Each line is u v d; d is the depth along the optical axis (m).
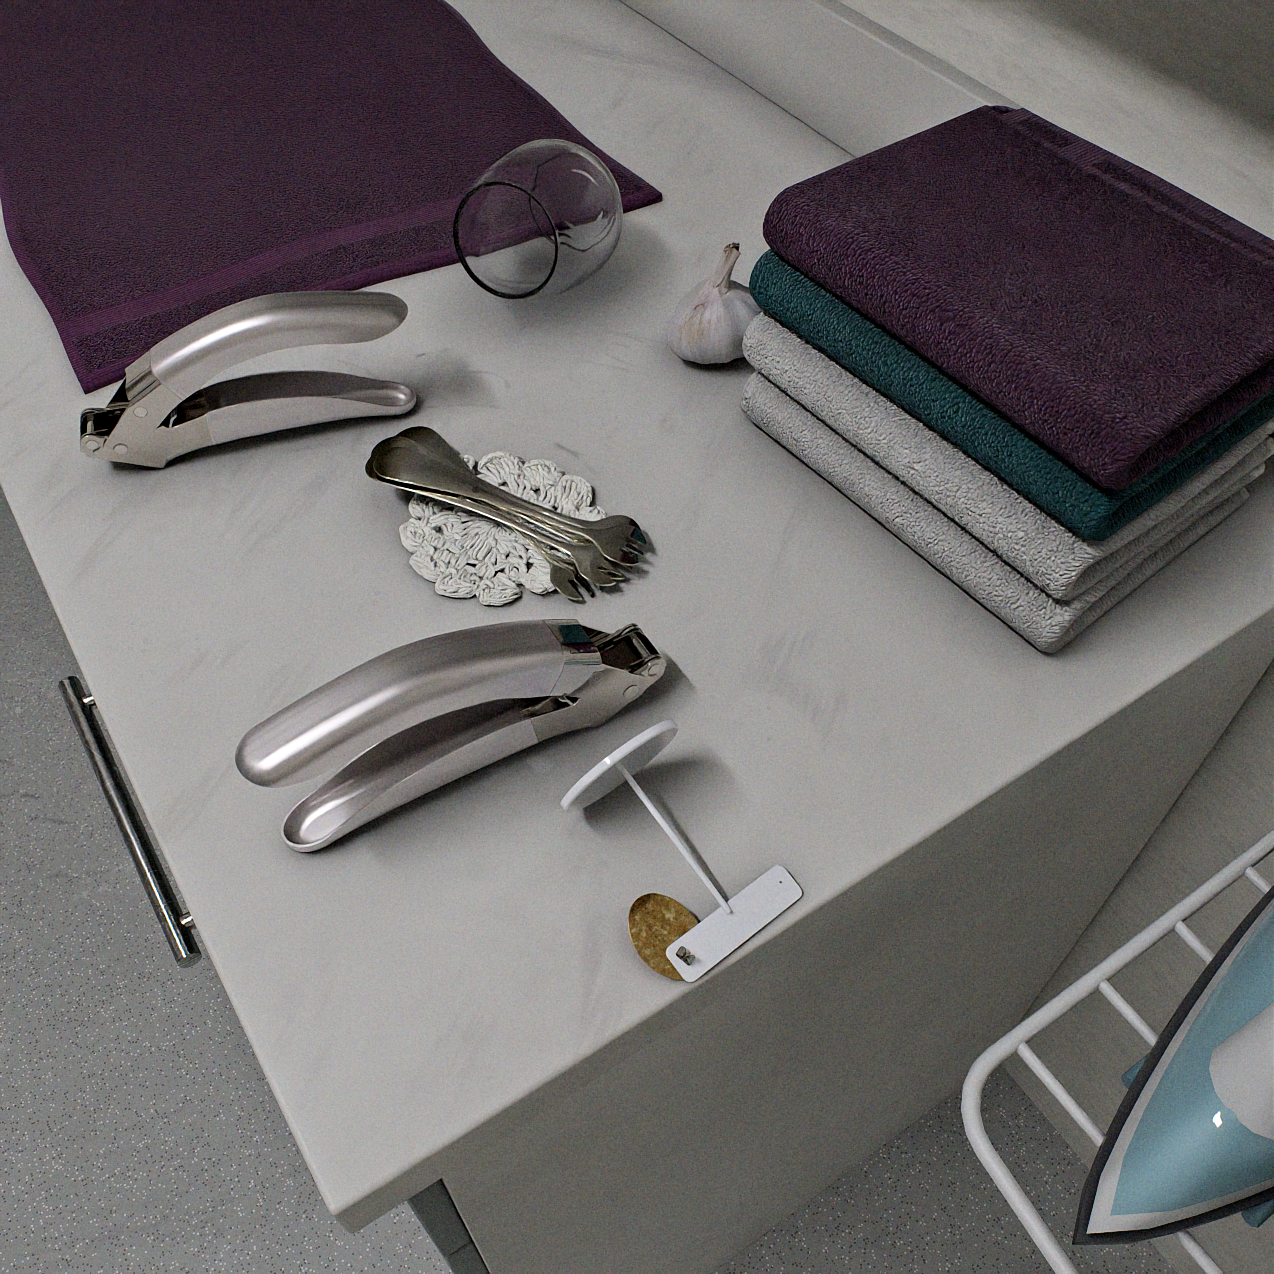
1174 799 0.866
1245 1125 0.403
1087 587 0.545
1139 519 0.534
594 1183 0.648
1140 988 1.042
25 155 0.851
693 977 0.465
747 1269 1.206
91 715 0.649
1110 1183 0.431
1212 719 0.751
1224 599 0.594
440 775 0.503
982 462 0.541
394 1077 0.443
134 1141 1.280
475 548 0.608
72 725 1.626
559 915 0.485
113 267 0.762
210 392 0.647
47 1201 1.238
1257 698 0.783
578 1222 0.693
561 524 0.601
